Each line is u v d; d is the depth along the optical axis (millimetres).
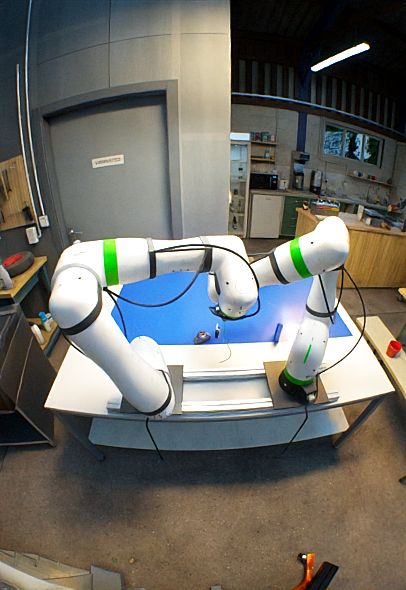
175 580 737
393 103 2991
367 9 889
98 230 1898
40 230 1722
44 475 1161
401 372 1308
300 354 813
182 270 673
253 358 1152
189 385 1030
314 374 857
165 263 627
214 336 1277
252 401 915
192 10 822
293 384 899
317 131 3589
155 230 1943
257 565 804
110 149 1515
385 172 3960
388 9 681
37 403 1249
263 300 1536
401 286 3030
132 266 585
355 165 3943
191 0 763
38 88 1034
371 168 3945
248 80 3053
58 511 981
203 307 1480
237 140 3273
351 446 1356
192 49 1031
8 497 949
